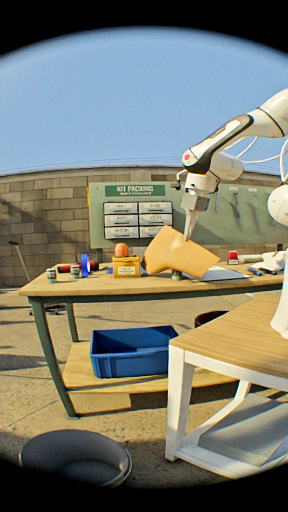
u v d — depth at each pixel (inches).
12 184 134.40
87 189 140.34
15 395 40.15
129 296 32.26
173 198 51.87
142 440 29.33
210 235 54.05
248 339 18.95
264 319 23.15
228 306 102.93
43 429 30.26
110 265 46.42
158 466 22.25
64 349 65.78
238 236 54.80
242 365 15.29
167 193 51.56
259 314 24.74
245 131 19.53
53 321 88.61
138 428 32.86
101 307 107.05
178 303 110.87
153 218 46.77
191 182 29.10
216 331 21.27
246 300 109.82
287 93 15.17
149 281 34.52
